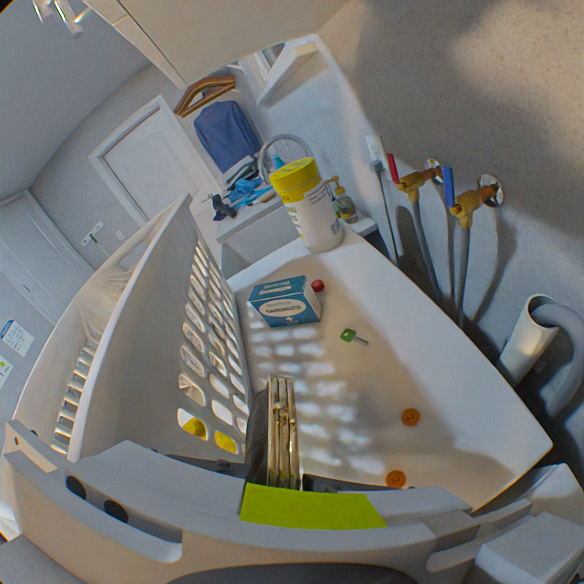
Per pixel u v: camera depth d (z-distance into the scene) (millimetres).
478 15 83
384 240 769
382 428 255
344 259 505
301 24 250
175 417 150
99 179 1638
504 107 150
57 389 275
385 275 425
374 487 76
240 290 595
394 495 58
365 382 307
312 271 523
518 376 271
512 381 287
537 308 209
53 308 1394
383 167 489
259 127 1782
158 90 1375
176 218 299
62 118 910
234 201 1599
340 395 309
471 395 230
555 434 250
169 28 118
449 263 462
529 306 230
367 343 345
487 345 440
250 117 1833
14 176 857
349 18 222
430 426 231
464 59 146
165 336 191
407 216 534
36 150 918
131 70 1079
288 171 438
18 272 1068
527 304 217
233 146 1929
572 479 97
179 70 237
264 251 1289
